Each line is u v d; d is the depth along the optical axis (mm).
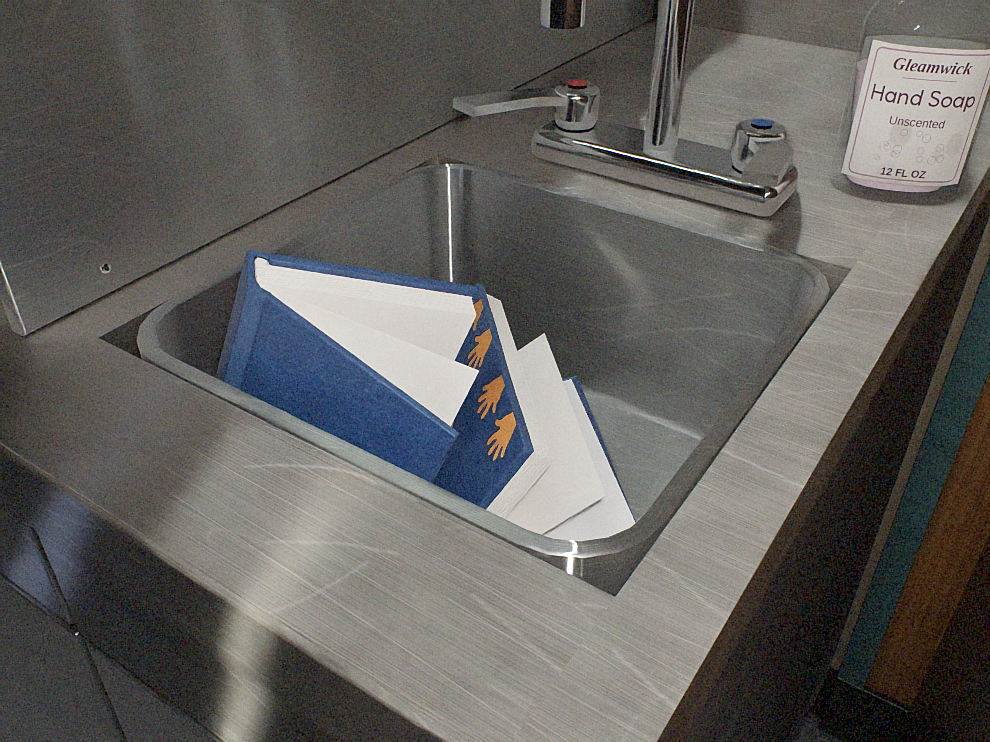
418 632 292
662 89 539
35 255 422
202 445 368
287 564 316
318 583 309
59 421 381
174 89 456
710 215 537
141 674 509
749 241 507
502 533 326
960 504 972
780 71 756
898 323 441
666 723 266
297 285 402
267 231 521
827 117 669
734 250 509
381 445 392
